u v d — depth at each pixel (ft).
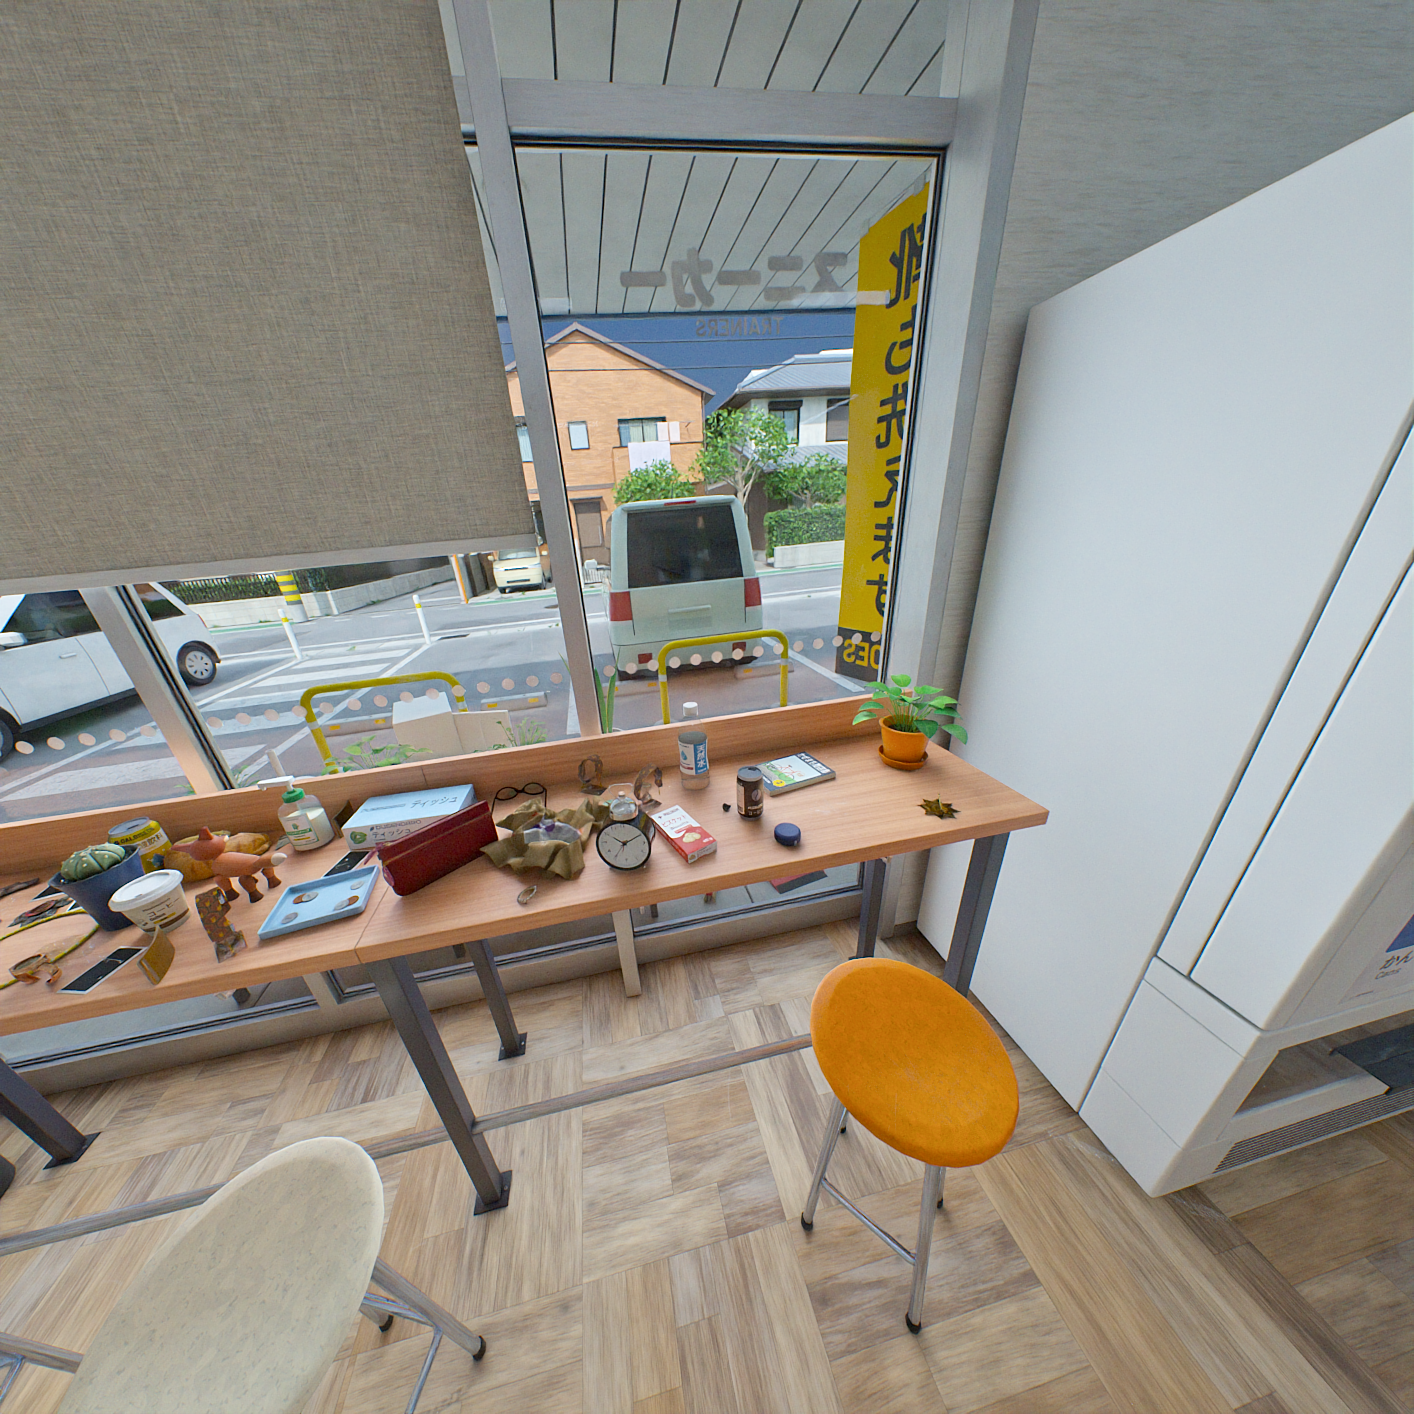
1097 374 2.616
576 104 2.553
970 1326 2.721
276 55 2.217
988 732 3.731
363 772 3.244
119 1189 3.676
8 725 13.396
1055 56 2.568
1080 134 2.725
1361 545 1.813
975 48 2.690
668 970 5.089
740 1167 3.481
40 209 2.260
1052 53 2.561
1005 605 3.411
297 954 2.213
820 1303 2.847
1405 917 2.096
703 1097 3.928
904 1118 2.097
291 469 2.818
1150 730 2.611
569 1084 4.109
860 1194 3.288
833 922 5.503
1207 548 2.261
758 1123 3.726
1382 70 2.883
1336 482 1.850
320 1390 2.704
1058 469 2.900
